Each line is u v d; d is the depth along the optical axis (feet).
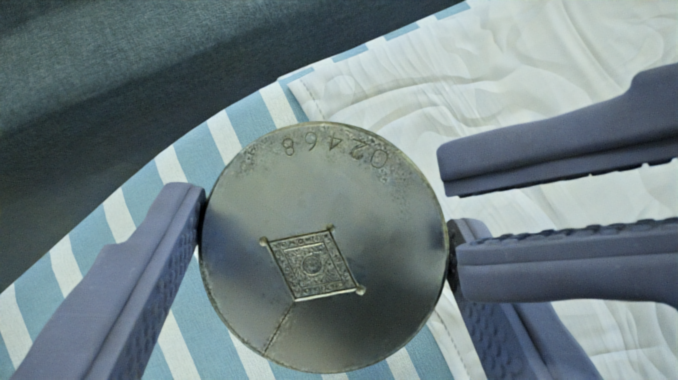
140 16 1.088
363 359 0.408
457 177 0.292
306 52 1.252
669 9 0.805
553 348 0.304
